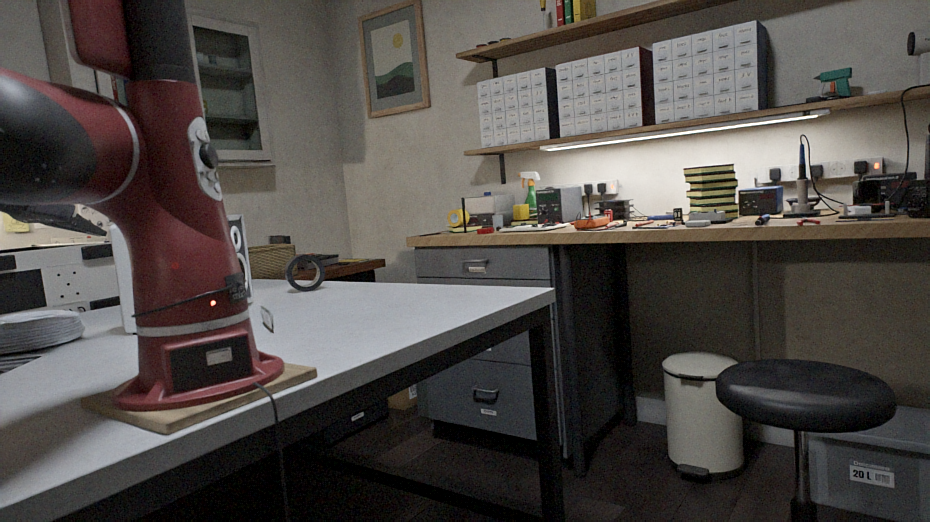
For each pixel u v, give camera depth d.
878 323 1.985
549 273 2.008
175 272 0.730
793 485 1.917
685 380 1.981
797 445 1.295
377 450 2.426
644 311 2.441
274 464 2.073
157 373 0.736
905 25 1.844
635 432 2.394
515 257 2.077
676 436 2.042
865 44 1.906
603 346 2.347
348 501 2.038
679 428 2.025
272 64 2.987
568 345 2.022
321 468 2.307
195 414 0.688
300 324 1.213
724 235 1.654
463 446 2.393
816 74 1.990
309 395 0.805
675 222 1.919
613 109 2.217
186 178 0.745
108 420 0.731
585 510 1.861
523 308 1.273
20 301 1.594
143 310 0.737
